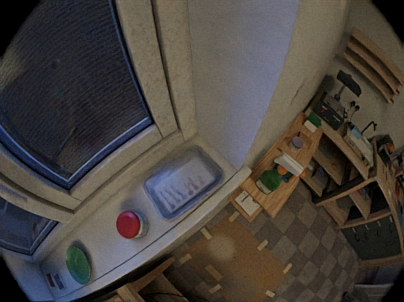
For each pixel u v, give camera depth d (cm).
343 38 42.2
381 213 41.7
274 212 46.3
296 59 12.6
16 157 6.9
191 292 84.7
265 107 17.3
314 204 122.1
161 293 55.1
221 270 96.2
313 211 118.2
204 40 16.8
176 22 14.3
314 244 98.9
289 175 50.4
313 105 87.5
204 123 35.0
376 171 45.4
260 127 21.5
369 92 49.8
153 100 24.3
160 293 55.0
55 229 19.8
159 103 25.9
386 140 43.5
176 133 35.6
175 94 25.7
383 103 39.4
